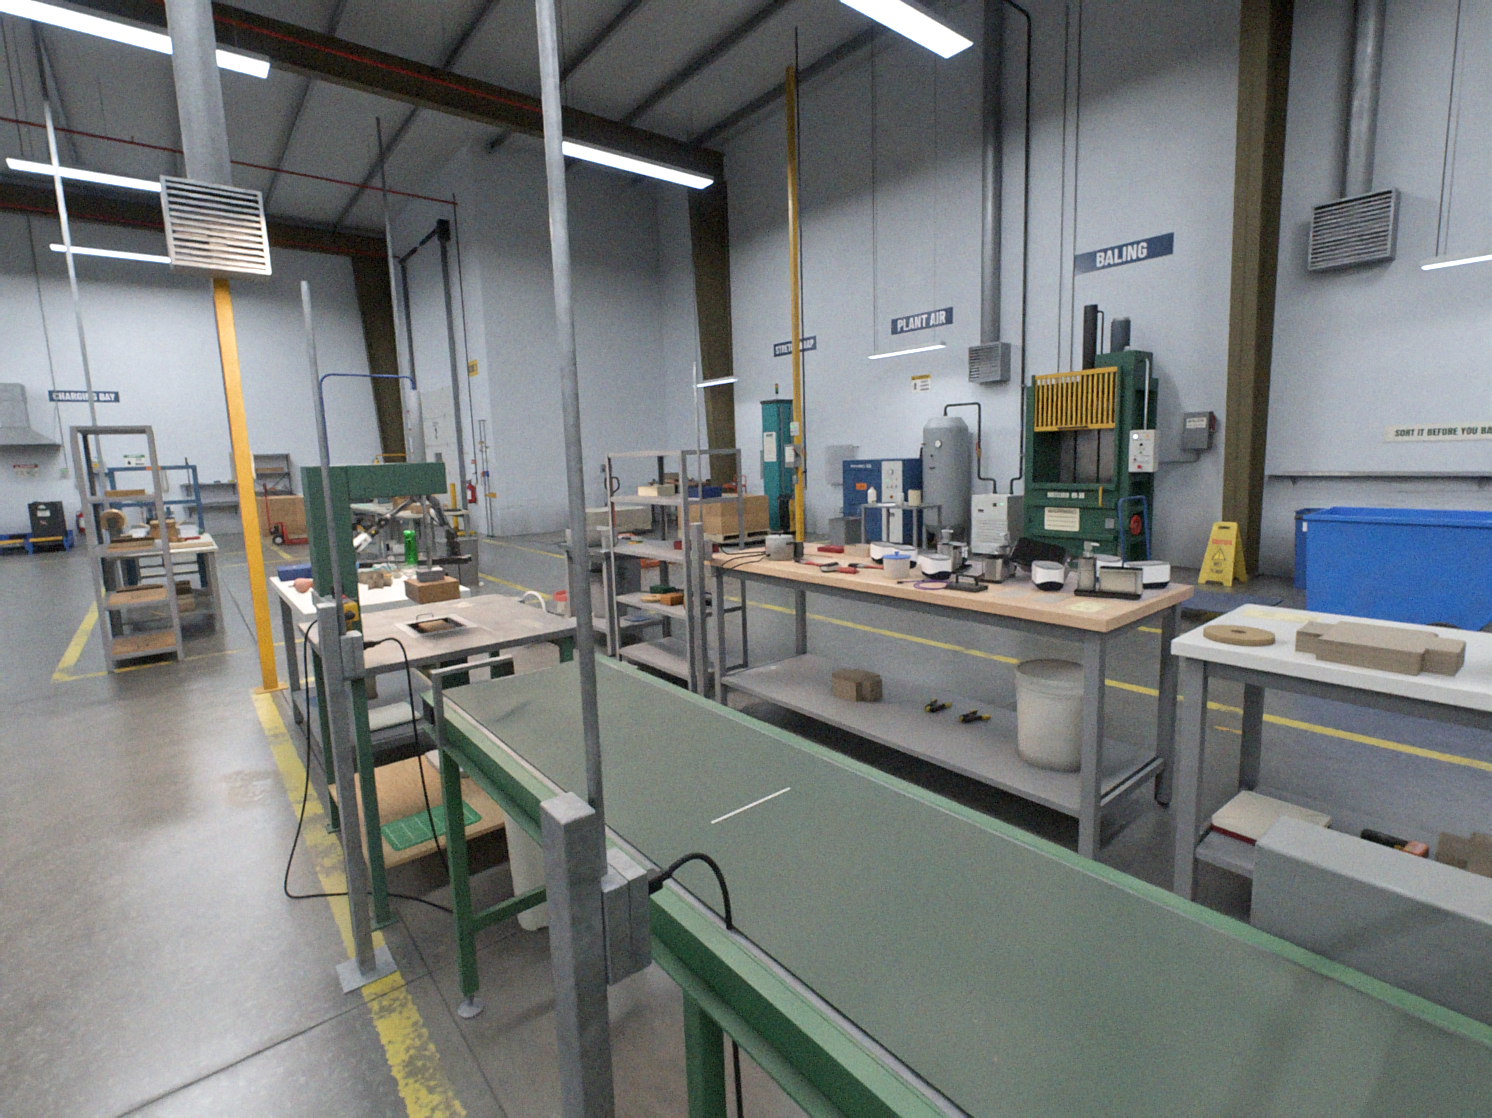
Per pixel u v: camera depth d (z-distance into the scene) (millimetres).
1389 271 6442
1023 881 994
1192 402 7780
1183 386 7831
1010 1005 776
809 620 6127
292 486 16688
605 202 14528
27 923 2343
